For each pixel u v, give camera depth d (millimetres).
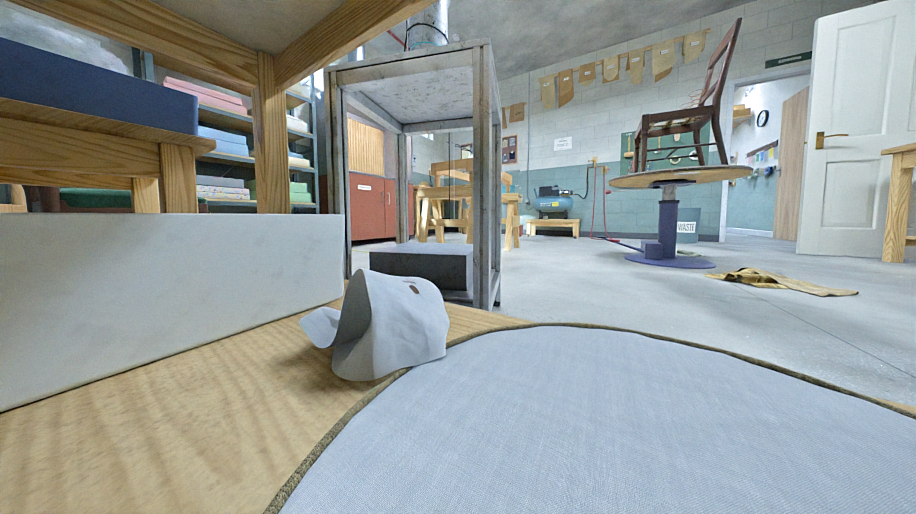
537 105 4257
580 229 4006
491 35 3431
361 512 85
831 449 105
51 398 152
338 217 317
